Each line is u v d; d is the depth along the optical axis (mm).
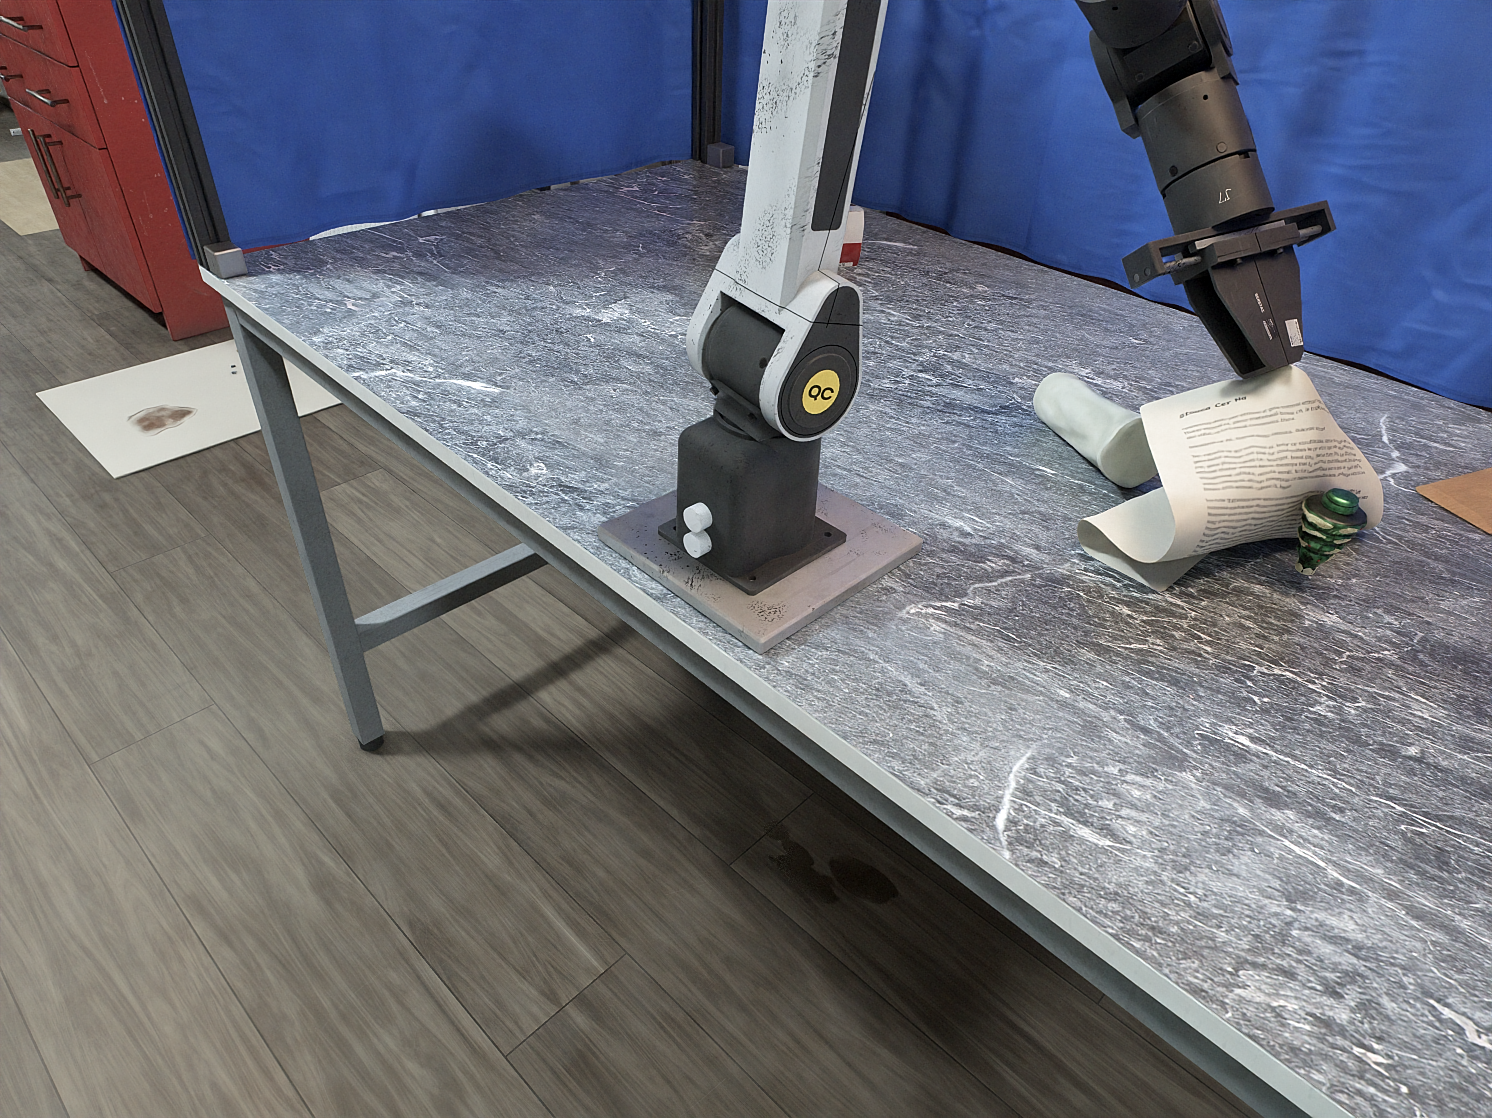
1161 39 579
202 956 1159
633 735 1472
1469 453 784
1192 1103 1071
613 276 1016
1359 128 840
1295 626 596
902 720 518
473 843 1304
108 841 1282
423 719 1480
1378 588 632
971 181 1120
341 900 1227
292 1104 1031
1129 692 543
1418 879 450
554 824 1334
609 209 1195
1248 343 613
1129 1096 1074
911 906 1255
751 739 1475
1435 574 647
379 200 1106
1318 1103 374
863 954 1198
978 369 872
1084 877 443
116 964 1147
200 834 1297
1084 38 975
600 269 1030
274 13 954
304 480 1145
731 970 1173
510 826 1328
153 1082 1042
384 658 1583
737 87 1323
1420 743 521
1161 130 597
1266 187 588
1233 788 490
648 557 605
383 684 1536
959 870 496
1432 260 843
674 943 1199
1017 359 893
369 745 1418
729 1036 1109
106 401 2214
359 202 1100
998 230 1139
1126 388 854
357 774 1389
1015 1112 1055
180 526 1850
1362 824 475
